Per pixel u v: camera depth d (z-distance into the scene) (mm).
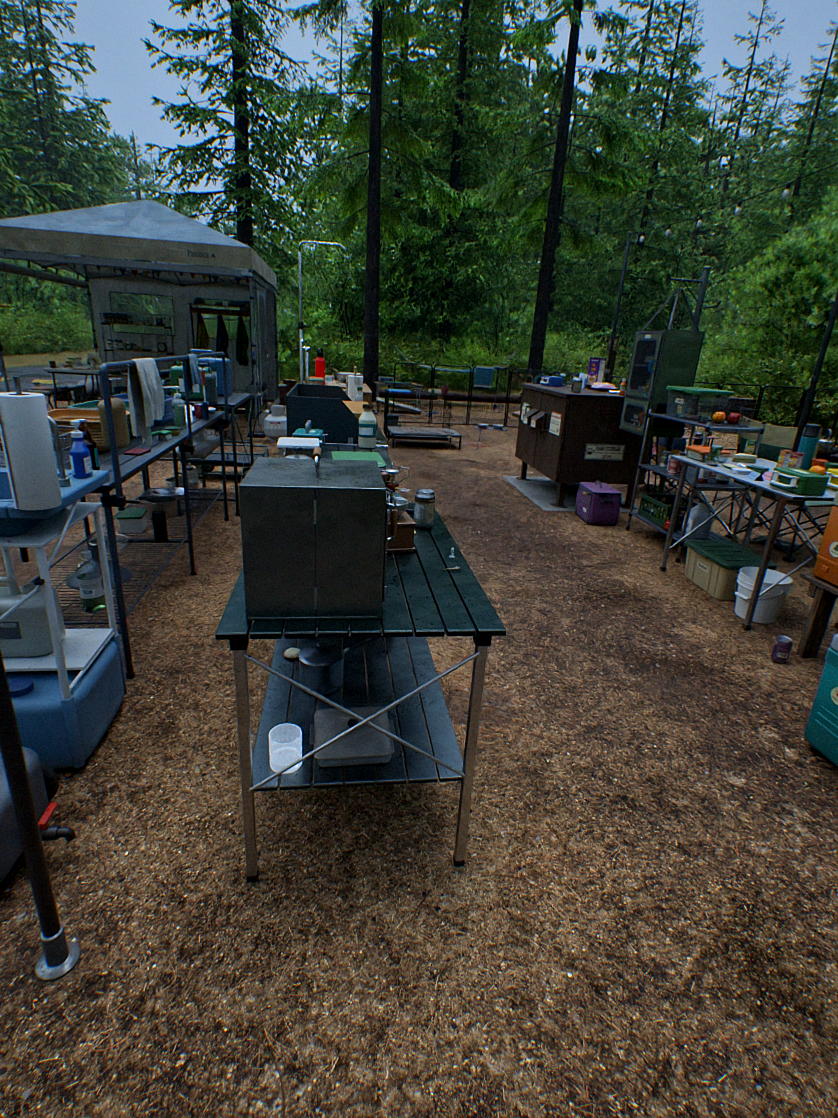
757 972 1302
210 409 3877
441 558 1658
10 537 1521
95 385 11050
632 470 5060
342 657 1761
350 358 14992
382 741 1495
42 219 6963
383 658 1978
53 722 1670
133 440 2748
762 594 2932
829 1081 1114
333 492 1139
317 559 1184
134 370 2188
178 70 14511
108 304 9694
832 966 1326
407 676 1879
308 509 1145
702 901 1463
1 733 1018
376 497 1155
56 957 1211
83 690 1736
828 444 6288
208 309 9680
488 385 10003
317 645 1749
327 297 18288
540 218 13949
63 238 6710
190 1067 1075
